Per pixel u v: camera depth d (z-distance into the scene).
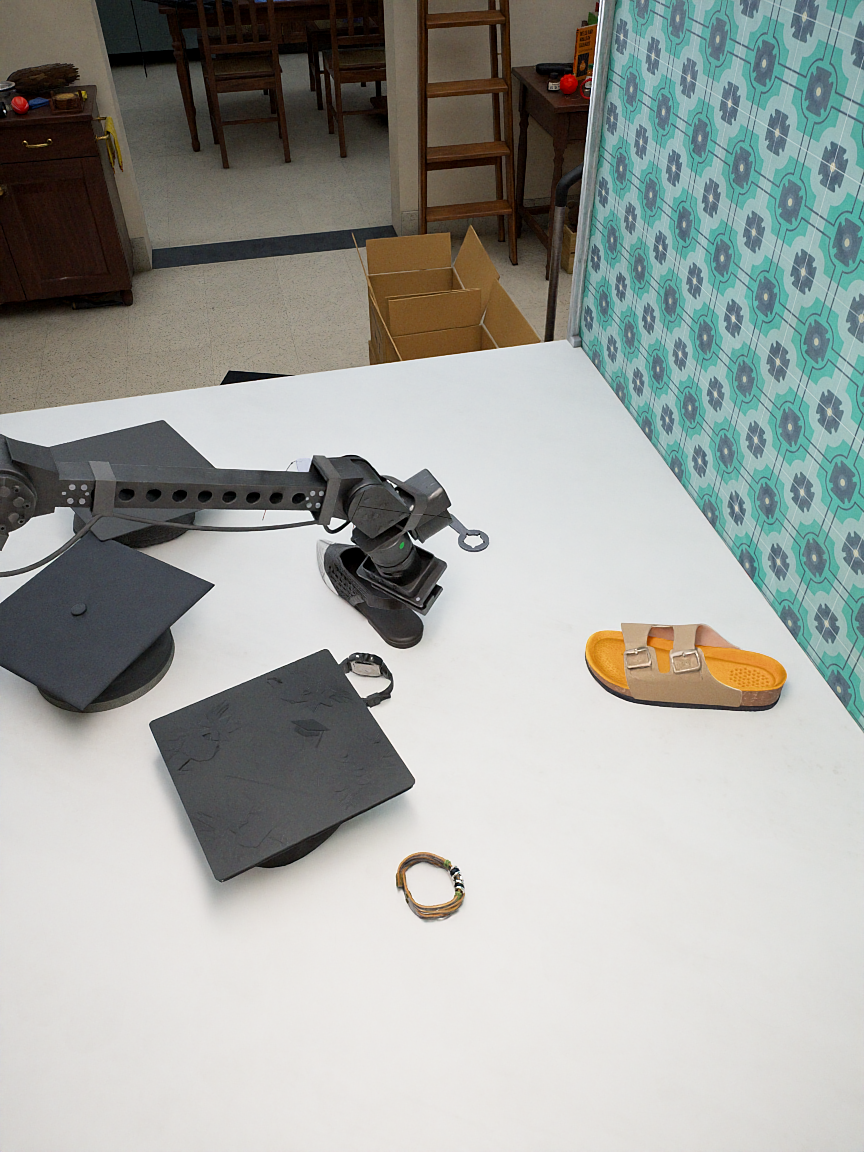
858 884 1.006
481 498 1.518
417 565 1.178
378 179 5.078
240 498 0.973
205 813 0.977
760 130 1.155
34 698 1.212
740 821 1.065
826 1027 0.896
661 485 1.539
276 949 0.958
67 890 1.010
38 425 1.691
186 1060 0.879
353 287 4.094
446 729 1.167
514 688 1.216
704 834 1.053
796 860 1.028
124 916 0.987
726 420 1.360
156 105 6.132
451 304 2.738
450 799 1.091
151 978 0.937
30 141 3.438
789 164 1.109
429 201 4.336
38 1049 0.888
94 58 3.642
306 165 5.254
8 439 0.852
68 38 3.577
